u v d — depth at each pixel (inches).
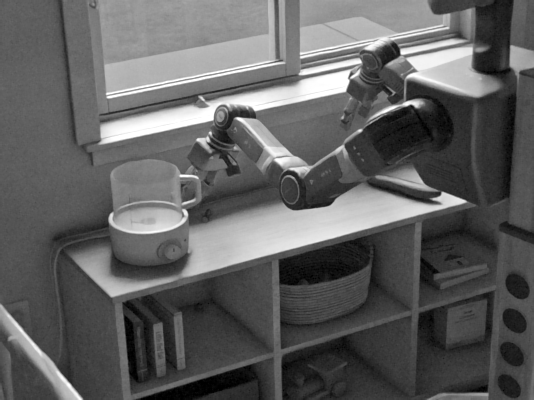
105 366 121.16
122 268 118.20
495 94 98.30
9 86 115.41
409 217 126.35
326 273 137.12
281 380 127.96
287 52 132.82
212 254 120.27
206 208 128.74
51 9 114.18
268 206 128.90
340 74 135.88
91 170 123.02
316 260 136.39
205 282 133.94
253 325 128.21
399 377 138.28
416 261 129.71
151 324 119.77
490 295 147.05
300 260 135.79
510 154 101.89
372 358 142.09
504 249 104.32
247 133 115.44
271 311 123.89
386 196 130.44
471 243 144.94
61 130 119.72
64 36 115.57
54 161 120.75
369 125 98.75
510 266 104.47
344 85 133.06
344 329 129.39
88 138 120.67
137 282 115.88
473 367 142.64
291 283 136.20
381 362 140.66
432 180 105.21
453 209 128.62
